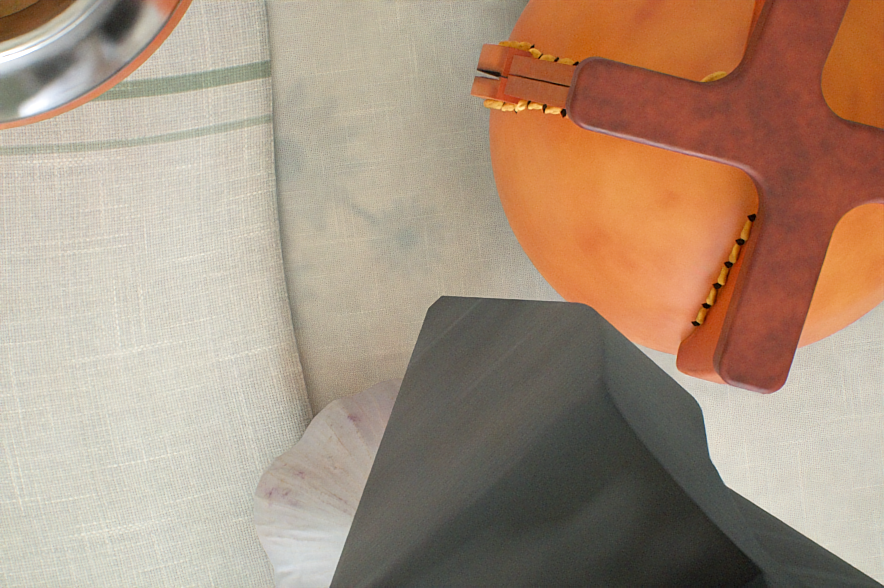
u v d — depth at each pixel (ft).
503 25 1.533
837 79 1.252
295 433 1.547
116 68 1.215
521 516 0.332
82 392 1.538
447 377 0.459
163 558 1.552
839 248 1.288
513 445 0.348
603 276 1.335
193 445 1.544
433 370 0.483
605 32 1.301
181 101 1.517
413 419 0.449
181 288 1.531
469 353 0.462
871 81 1.268
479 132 1.540
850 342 1.569
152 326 1.534
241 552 1.553
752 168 1.199
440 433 0.411
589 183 1.304
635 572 0.324
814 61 1.192
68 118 1.518
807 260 1.210
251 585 1.556
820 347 1.568
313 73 1.530
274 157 1.528
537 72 1.276
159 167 1.521
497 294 1.552
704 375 1.291
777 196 1.203
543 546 0.329
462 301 0.538
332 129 1.534
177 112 1.518
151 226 1.526
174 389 1.539
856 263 1.306
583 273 1.351
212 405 1.541
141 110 1.517
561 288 1.398
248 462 1.547
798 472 1.577
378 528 0.382
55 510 1.546
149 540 1.551
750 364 1.218
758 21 1.202
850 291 1.324
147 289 1.531
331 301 1.547
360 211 1.541
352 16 1.527
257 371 1.540
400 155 1.539
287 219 1.539
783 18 1.186
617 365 0.354
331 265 1.544
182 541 1.551
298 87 1.530
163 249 1.528
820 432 1.575
